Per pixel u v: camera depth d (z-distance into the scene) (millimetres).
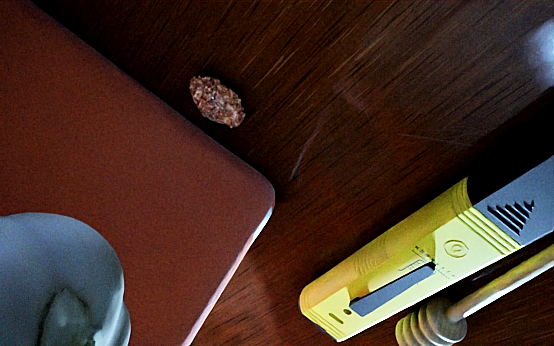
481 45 191
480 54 193
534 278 243
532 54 187
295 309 322
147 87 261
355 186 250
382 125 225
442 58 199
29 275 74
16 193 207
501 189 198
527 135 205
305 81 227
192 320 214
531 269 227
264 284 319
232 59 233
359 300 257
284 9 211
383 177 241
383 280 248
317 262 290
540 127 194
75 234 84
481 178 206
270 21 216
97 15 246
